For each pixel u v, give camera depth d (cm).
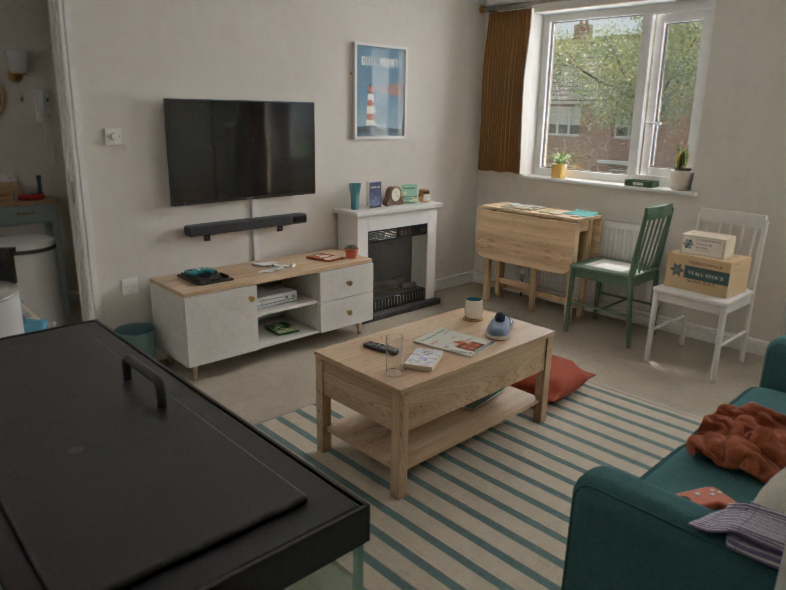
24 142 420.9
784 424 191.7
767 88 356.6
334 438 276.8
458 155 500.1
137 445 56.0
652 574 128.8
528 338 273.9
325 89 400.8
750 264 349.1
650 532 128.1
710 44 386.5
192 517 46.2
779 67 350.3
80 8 295.1
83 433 57.8
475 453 266.5
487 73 482.6
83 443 56.0
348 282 382.5
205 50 341.6
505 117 478.9
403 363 243.9
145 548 42.7
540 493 238.6
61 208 445.9
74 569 40.5
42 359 74.7
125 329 339.7
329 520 47.4
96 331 86.7
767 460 170.1
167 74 330.3
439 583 191.4
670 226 412.2
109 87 311.8
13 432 57.6
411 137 461.0
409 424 228.8
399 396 221.7
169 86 332.4
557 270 426.4
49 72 422.3
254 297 338.2
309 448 268.0
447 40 465.6
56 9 288.2
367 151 435.2
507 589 189.3
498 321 274.6
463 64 482.5
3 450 54.5
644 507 130.6
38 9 409.6
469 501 233.0
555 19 460.1
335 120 411.2
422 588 189.2
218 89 351.6
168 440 57.0
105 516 46.0
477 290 516.6
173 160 334.7
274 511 47.3
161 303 335.1
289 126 379.6
